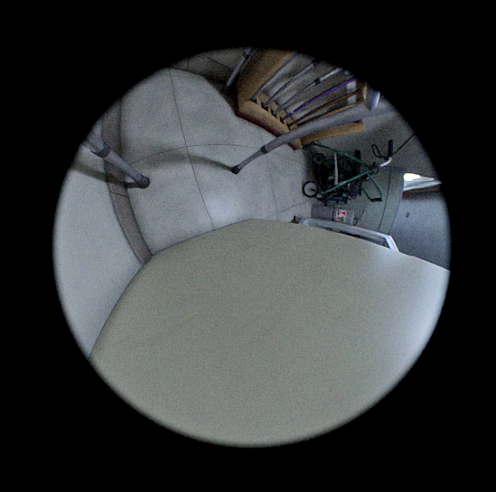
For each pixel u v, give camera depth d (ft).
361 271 0.213
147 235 0.633
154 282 0.314
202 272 0.383
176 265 0.457
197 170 0.766
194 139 0.541
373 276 0.167
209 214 1.086
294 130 0.300
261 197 1.541
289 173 1.831
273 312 0.198
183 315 0.189
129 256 0.362
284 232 0.715
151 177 0.464
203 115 0.393
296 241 0.544
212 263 0.443
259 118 0.670
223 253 0.527
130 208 0.400
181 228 0.903
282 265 0.365
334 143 1.342
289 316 0.179
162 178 0.552
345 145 1.181
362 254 0.290
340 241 0.455
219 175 0.963
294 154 1.726
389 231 1.719
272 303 0.223
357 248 0.345
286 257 0.411
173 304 0.219
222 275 0.356
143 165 0.343
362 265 0.234
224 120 0.567
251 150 1.049
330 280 0.239
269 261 0.404
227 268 0.395
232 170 1.014
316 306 0.180
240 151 0.962
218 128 0.606
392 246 0.502
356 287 0.173
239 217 1.399
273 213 1.885
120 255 0.267
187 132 0.442
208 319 0.189
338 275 0.244
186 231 0.956
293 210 2.421
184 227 0.925
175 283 0.317
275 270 0.345
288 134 0.346
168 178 0.596
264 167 1.337
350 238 0.466
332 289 0.207
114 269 0.192
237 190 1.213
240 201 1.312
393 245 0.497
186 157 0.610
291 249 0.467
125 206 0.328
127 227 0.359
